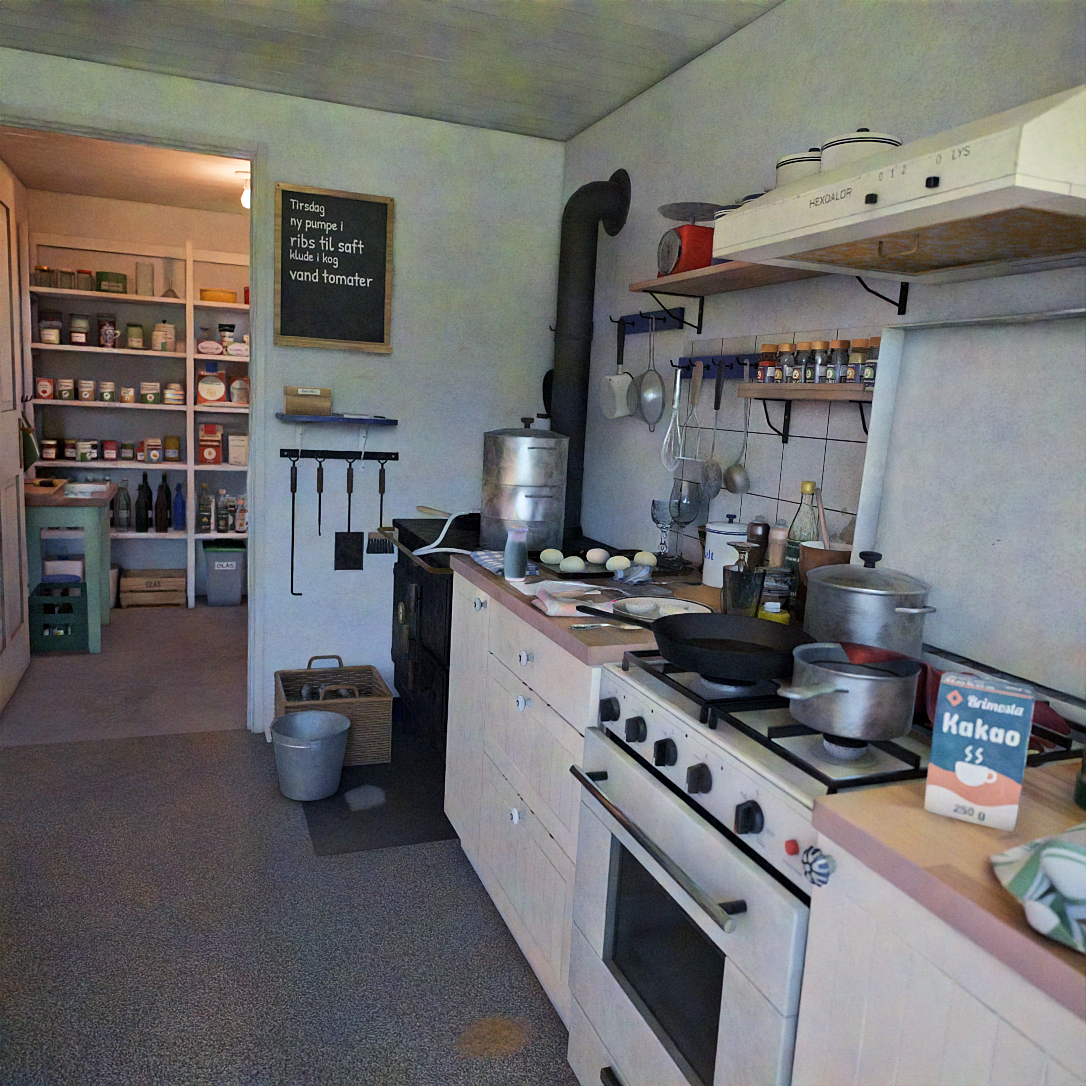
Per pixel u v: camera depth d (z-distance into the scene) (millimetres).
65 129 2775
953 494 1542
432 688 2710
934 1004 836
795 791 1058
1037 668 1381
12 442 3517
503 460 2610
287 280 3041
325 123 3009
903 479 1651
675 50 2410
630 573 2122
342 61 2624
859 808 958
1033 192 973
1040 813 970
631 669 1540
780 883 1096
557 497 2661
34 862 2313
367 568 3309
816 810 977
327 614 3284
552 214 3339
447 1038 1760
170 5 2299
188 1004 1816
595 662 1550
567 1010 1662
